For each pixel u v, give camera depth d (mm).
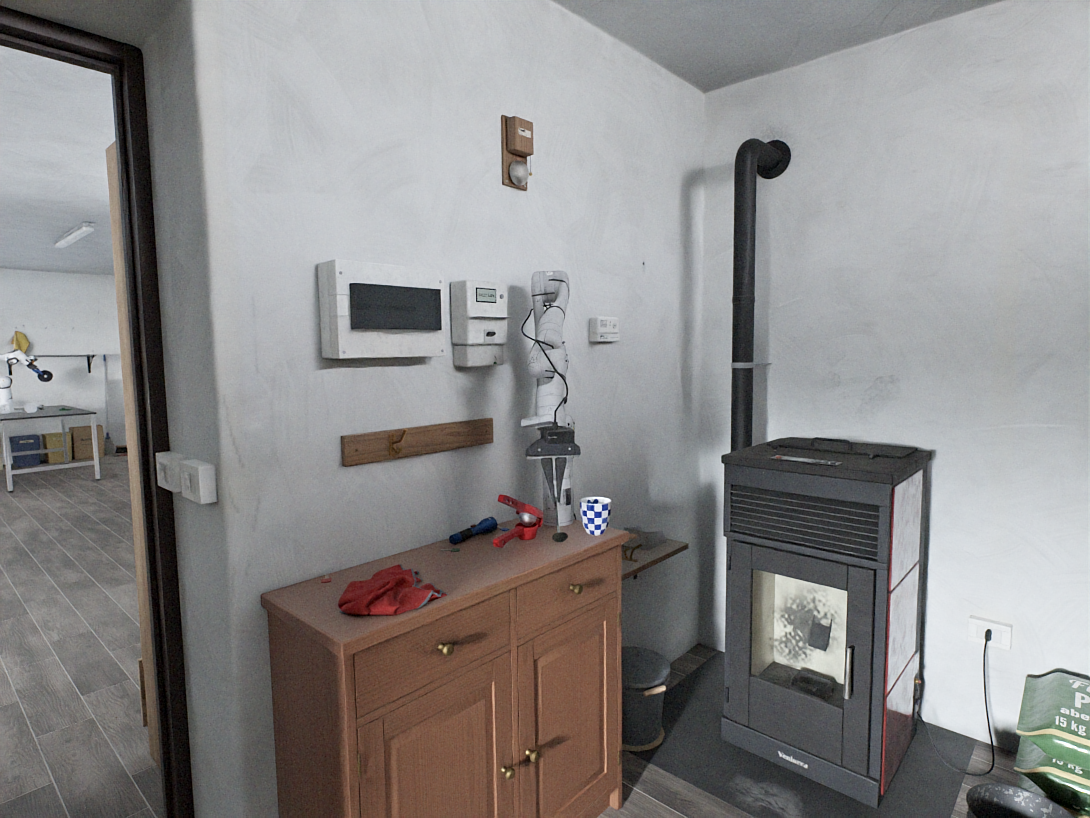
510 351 1889
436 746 1316
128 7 1256
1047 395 1953
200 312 1297
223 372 1282
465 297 1660
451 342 1718
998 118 1988
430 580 1415
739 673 2042
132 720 2326
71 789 1961
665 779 1972
